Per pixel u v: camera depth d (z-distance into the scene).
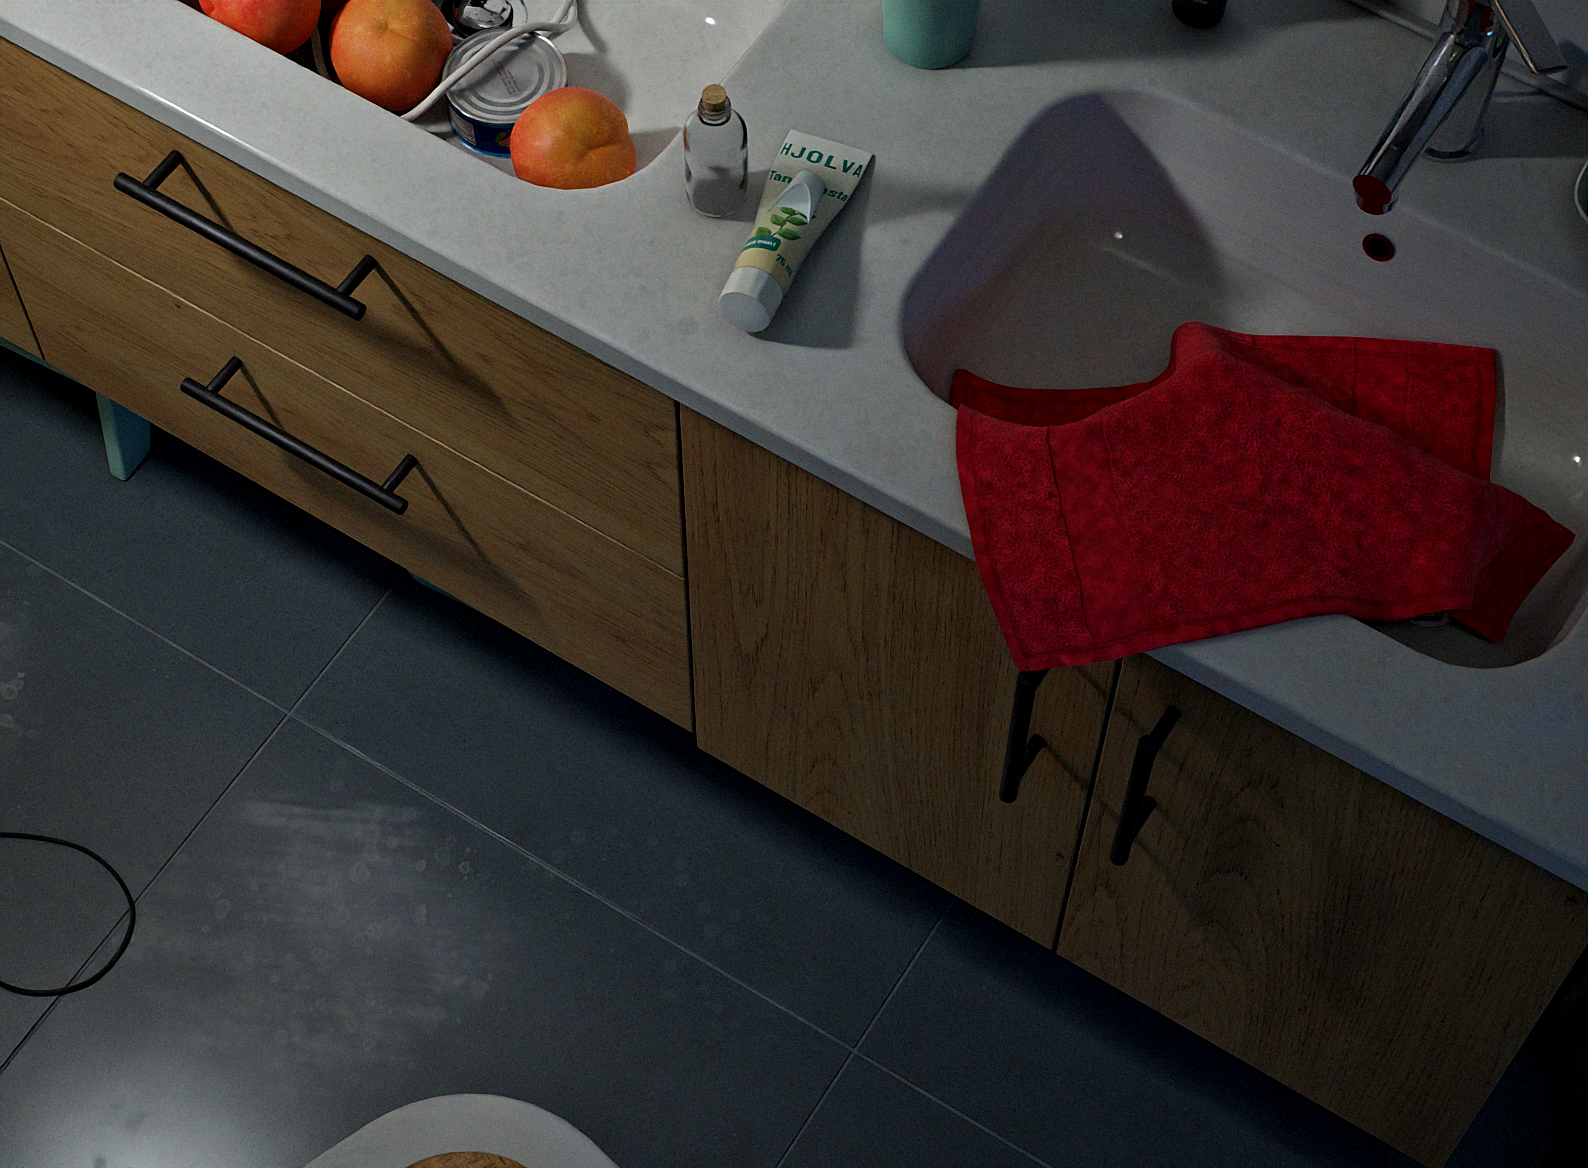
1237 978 1.996
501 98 1.950
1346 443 1.716
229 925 2.492
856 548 1.815
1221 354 1.745
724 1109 2.415
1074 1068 2.437
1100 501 1.703
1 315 2.340
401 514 2.077
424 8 1.943
